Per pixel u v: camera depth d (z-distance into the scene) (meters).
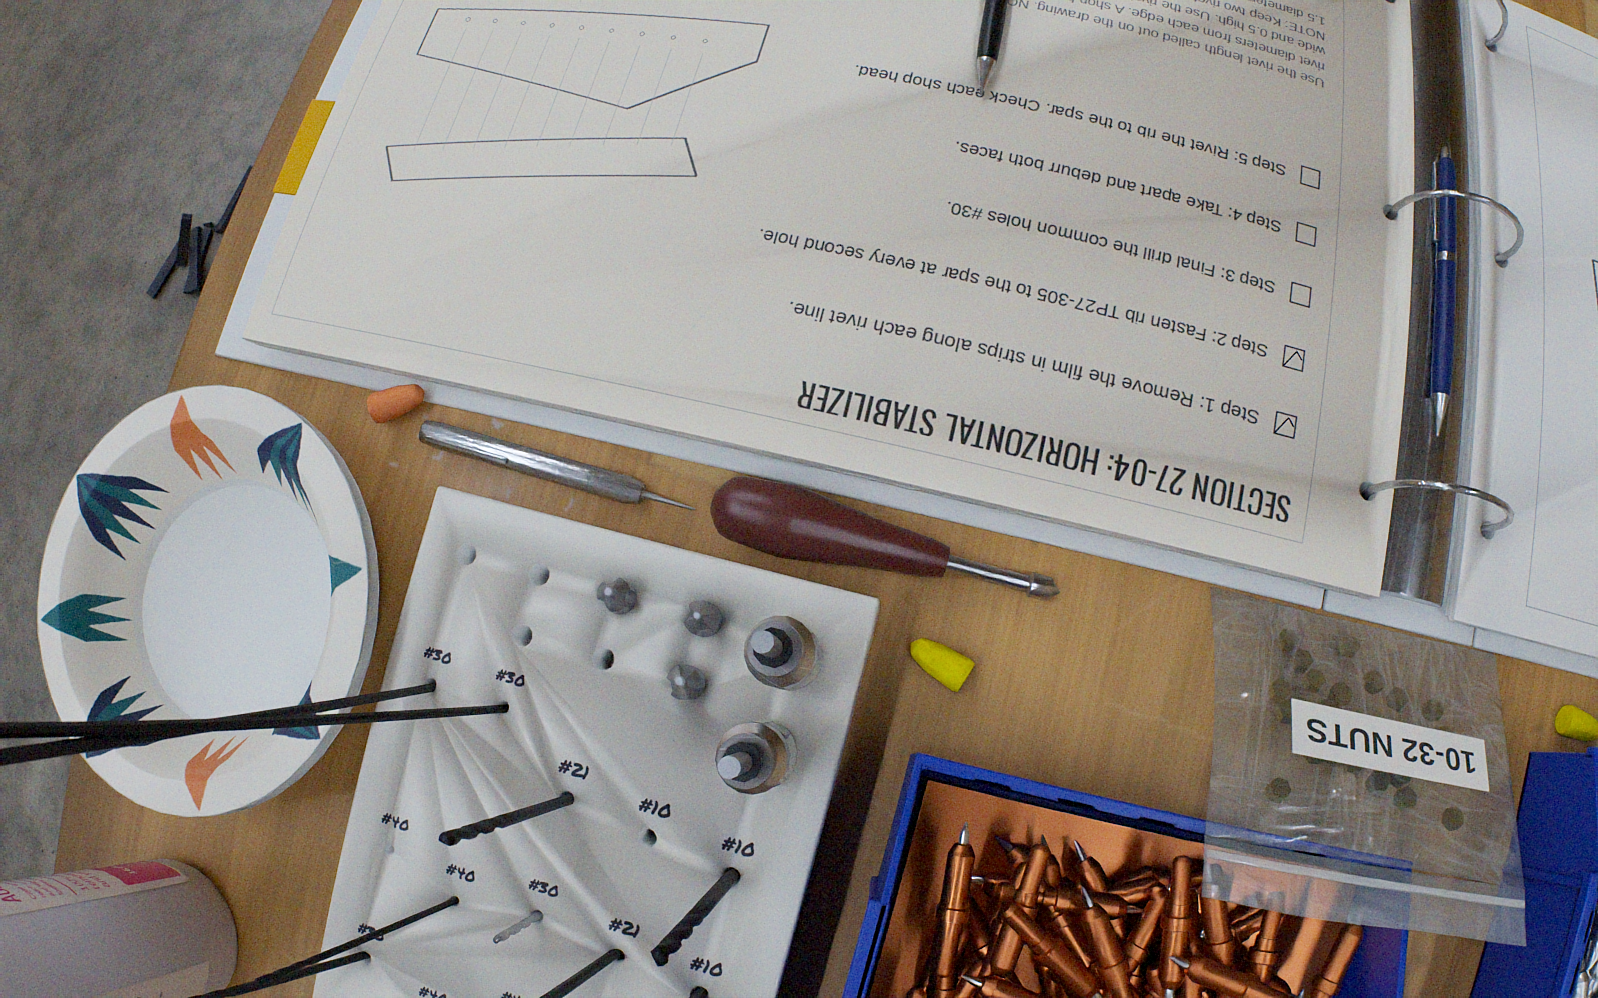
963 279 0.406
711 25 0.433
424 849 0.369
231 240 0.454
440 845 0.369
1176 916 0.328
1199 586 0.399
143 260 1.482
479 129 0.432
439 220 0.426
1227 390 0.392
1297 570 0.379
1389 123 0.407
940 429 0.397
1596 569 0.375
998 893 0.344
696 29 0.434
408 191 0.430
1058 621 0.400
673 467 0.420
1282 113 0.410
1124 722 0.392
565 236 0.420
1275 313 0.396
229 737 0.395
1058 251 0.406
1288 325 0.395
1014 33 0.424
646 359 0.409
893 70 0.424
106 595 0.397
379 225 0.428
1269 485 0.385
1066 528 0.403
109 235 1.498
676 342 0.409
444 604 0.384
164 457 0.396
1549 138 0.408
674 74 0.430
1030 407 0.396
